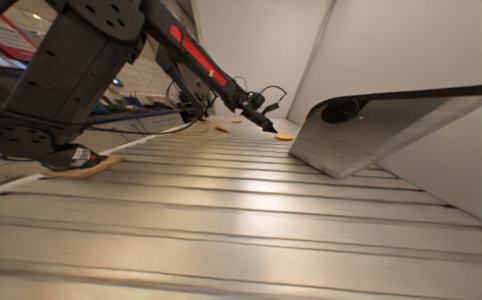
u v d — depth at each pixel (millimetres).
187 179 201
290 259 104
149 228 125
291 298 85
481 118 158
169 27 153
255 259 103
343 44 435
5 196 153
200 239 123
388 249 122
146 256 102
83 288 84
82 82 141
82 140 593
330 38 520
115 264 96
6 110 126
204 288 90
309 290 93
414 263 106
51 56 120
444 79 193
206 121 684
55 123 148
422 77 219
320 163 237
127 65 1144
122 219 131
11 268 97
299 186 197
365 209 159
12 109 127
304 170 245
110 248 106
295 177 221
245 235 122
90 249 105
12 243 106
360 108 150
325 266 101
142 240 113
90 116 672
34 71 120
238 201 162
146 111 1018
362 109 150
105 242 110
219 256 104
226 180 203
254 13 559
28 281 86
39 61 118
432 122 110
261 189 186
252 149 341
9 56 598
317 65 607
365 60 339
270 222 136
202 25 603
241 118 939
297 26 584
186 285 93
